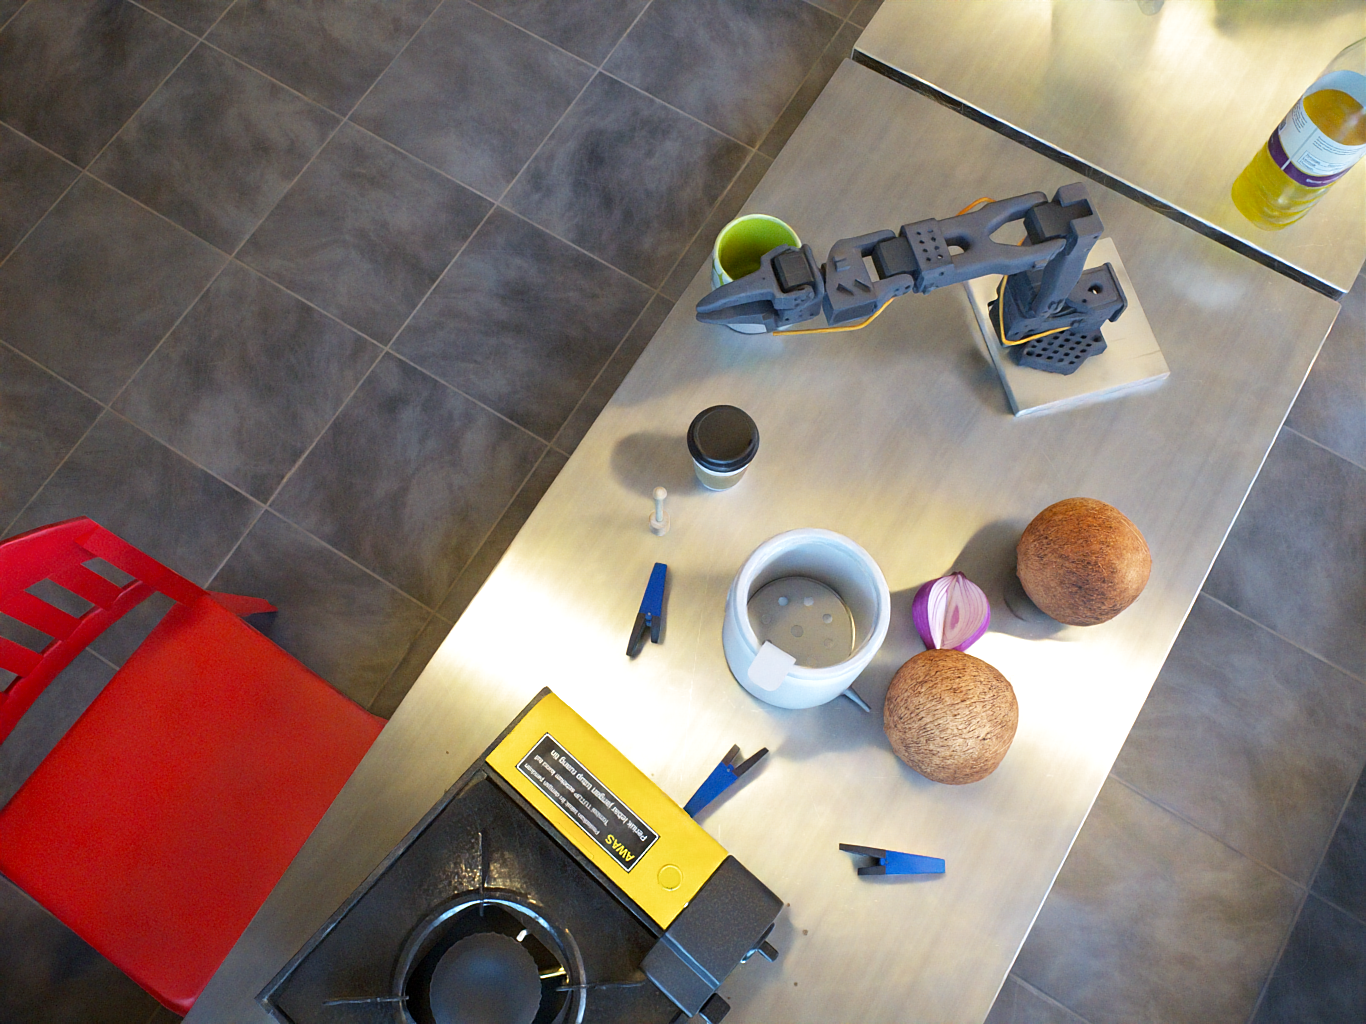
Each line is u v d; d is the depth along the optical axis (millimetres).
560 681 1140
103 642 1964
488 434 2073
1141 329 1233
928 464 1205
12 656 1346
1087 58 1355
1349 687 1932
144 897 1437
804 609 1105
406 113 2275
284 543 2014
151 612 1979
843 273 973
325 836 1097
